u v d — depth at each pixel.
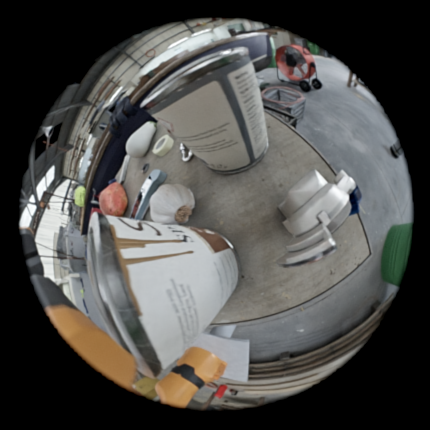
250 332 0.642
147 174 0.248
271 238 0.113
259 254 0.116
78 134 2.719
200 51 0.260
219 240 0.113
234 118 0.066
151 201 0.115
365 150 0.364
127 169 0.348
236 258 0.118
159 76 0.361
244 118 0.068
